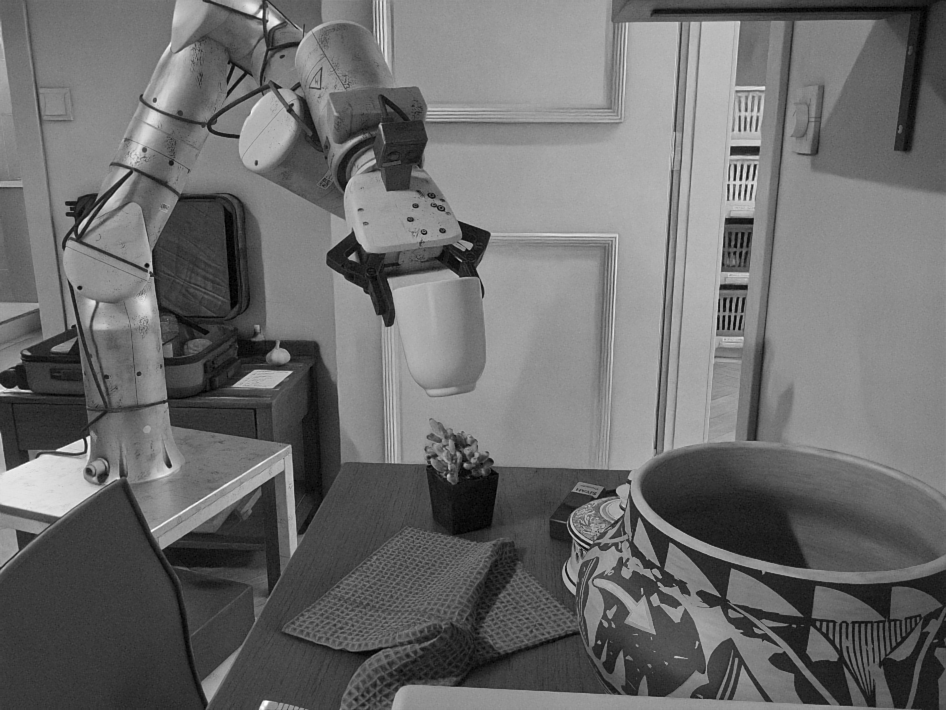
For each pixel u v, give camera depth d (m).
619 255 2.138
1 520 1.299
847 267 0.938
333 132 0.830
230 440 1.546
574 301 2.173
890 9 0.757
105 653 0.805
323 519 0.875
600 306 2.171
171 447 1.413
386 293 0.757
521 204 2.124
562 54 2.021
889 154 0.833
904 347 0.791
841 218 0.959
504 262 2.162
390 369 2.251
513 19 2.009
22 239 4.575
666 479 0.564
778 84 1.172
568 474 0.986
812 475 0.570
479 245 0.819
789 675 0.406
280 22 1.246
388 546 0.812
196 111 1.220
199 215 2.224
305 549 0.813
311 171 0.947
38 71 2.259
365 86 0.867
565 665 0.638
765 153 1.228
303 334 2.391
